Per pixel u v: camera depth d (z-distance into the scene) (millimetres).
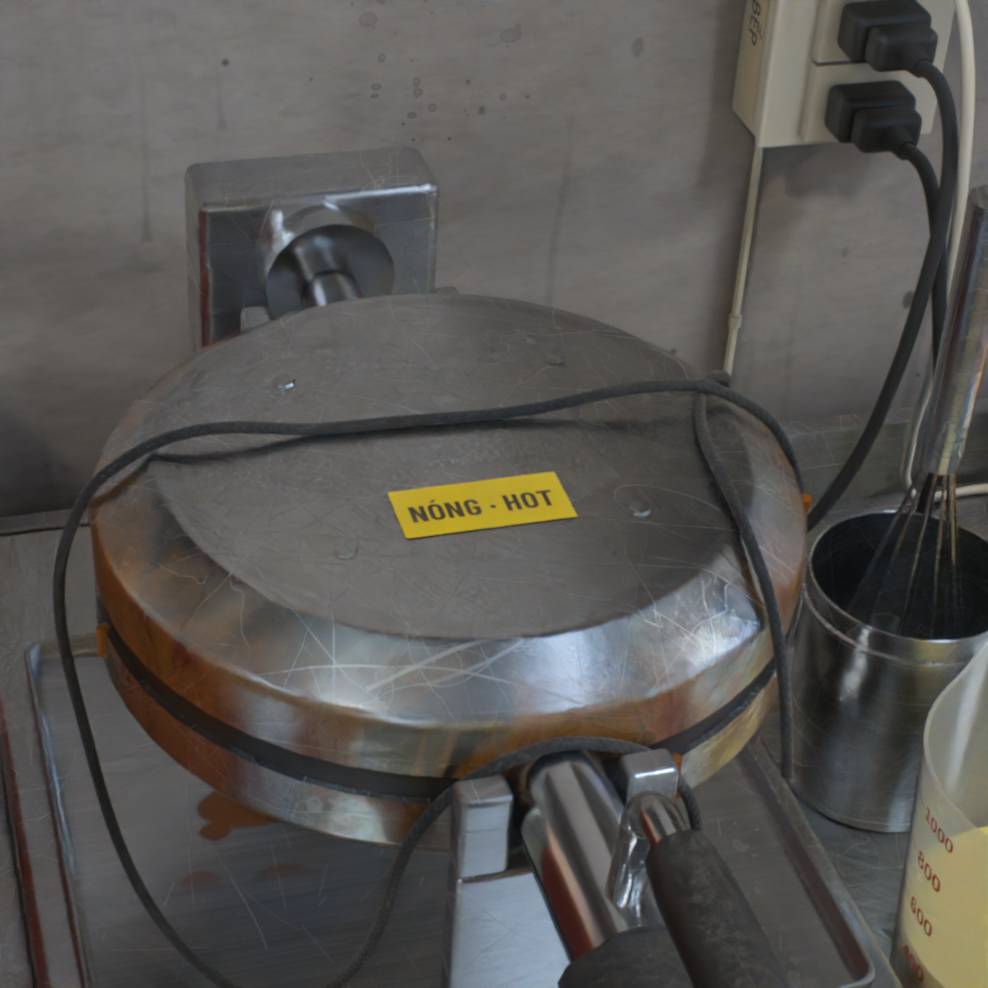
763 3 913
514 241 972
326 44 889
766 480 633
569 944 524
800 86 923
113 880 708
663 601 579
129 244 918
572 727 561
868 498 1077
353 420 632
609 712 563
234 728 579
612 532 601
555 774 554
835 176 1002
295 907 703
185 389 647
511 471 622
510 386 658
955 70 986
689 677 574
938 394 799
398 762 562
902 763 859
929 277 874
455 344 676
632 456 632
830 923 709
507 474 621
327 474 616
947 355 788
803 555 622
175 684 583
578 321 692
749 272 1020
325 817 579
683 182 980
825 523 1058
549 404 643
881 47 875
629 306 1012
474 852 557
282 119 904
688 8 928
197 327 799
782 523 623
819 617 844
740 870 728
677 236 996
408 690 556
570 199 968
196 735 588
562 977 514
